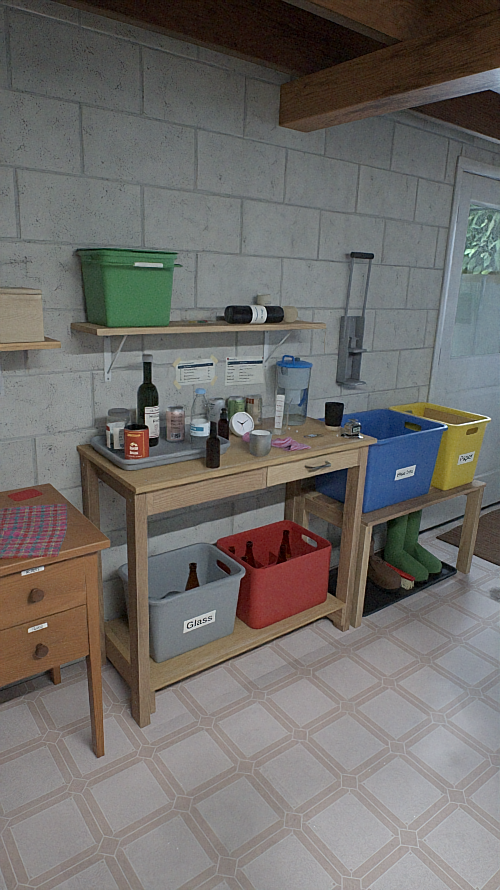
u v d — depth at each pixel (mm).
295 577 2188
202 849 1445
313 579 2258
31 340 1520
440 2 1666
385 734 1848
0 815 1508
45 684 2004
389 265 2619
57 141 1632
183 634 1950
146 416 1868
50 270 1712
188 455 1780
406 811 1575
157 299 1734
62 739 1771
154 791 1606
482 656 2259
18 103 1547
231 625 2089
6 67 1508
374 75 1696
